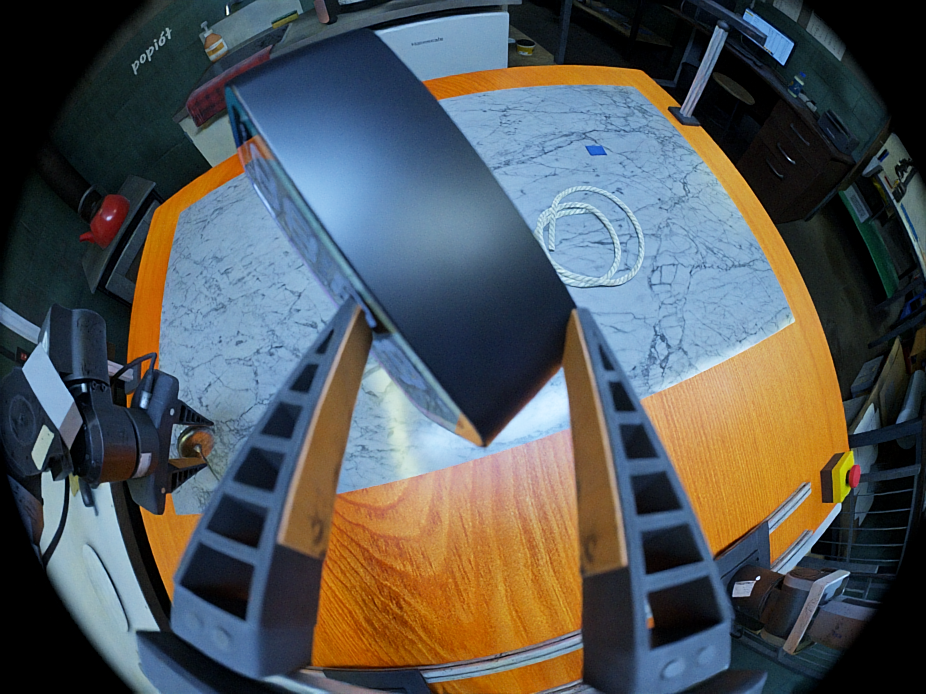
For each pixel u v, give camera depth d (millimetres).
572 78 554
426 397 115
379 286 78
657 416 364
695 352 382
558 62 1310
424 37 615
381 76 74
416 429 370
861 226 1107
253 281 432
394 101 77
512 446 362
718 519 321
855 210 1141
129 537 315
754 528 307
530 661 268
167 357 405
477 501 347
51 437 55
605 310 401
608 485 62
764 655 414
